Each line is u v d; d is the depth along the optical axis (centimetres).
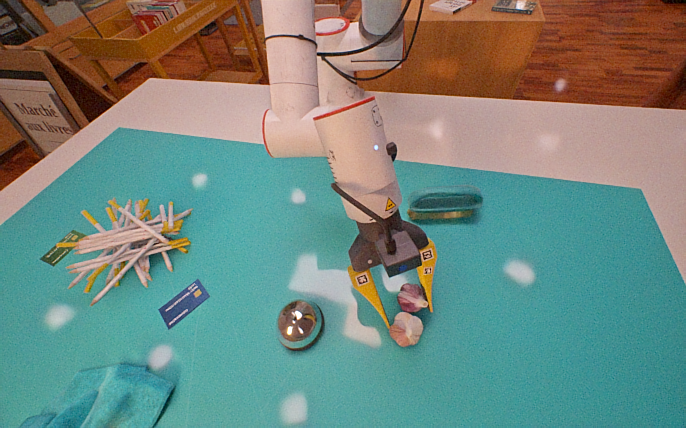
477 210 58.8
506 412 38.0
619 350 41.1
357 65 74.0
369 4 57.3
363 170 31.2
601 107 75.7
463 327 45.1
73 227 67.0
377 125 30.9
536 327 44.1
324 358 44.3
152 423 40.6
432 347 43.8
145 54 148.9
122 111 99.8
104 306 53.5
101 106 144.1
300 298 50.7
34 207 72.7
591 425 36.4
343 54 48.3
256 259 56.6
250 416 40.5
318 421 39.4
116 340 49.2
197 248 59.7
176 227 56.4
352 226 59.3
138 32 166.0
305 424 39.3
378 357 43.6
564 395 38.5
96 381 45.0
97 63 168.2
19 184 79.6
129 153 83.4
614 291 46.2
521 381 40.0
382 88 166.6
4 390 45.9
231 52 262.9
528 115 76.6
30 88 121.5
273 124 40.8
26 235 66.9
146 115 96.4
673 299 44.6
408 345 44.3
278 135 40.9
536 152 67.7
